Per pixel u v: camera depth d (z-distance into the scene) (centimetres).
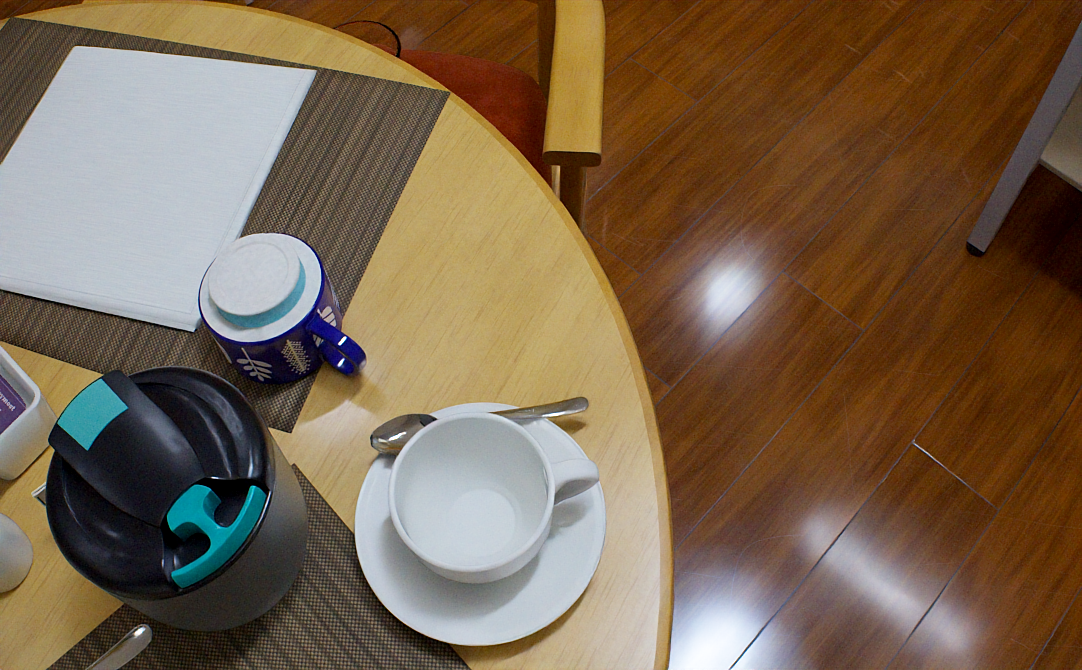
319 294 61.3
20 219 71.3
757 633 127.6
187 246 69.5
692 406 142.9
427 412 63.6
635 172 162.6
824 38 176.6
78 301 67.6
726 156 163.8
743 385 144.3
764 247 155.3
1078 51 114.1
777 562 132.0
